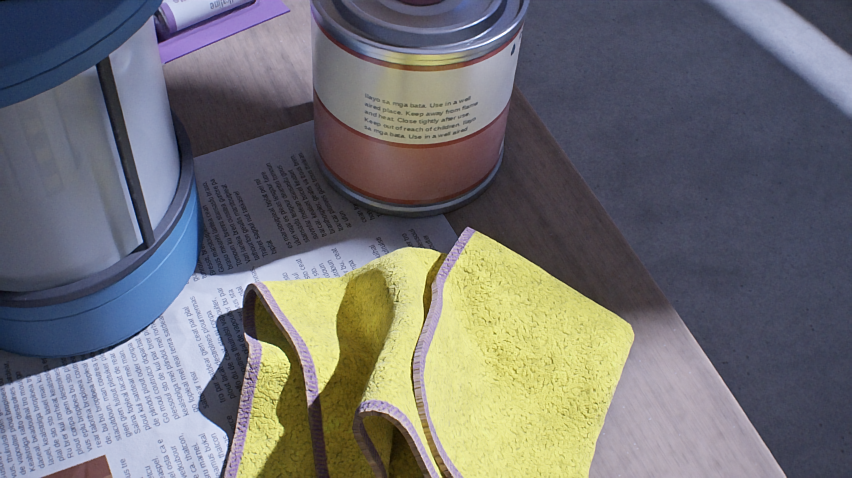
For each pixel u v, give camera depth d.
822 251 0.618
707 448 0.301
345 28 0.307
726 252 0.614
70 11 0.218
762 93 0.718
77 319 0.294
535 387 0.302
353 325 0.319
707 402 0.313
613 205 0.636
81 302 0.289
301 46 0.419
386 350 0.271
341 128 0.336
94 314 0.296
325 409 0.293
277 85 0.402
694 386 0.317
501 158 0.374
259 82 0.403
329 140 0.348
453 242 0.352
